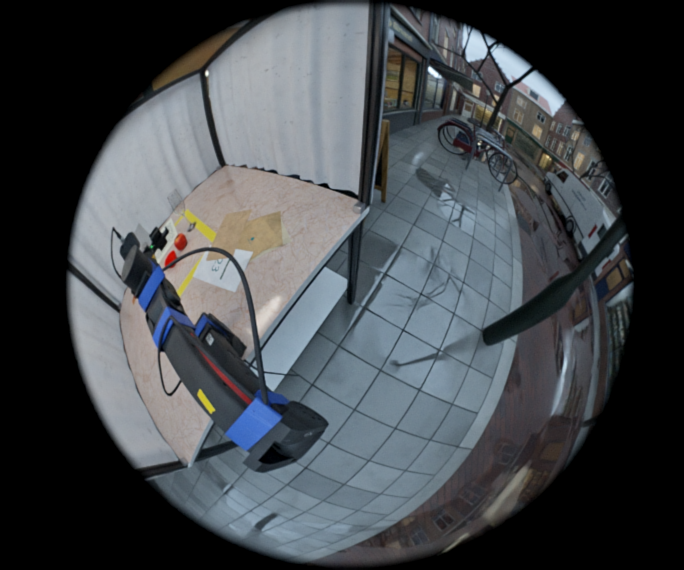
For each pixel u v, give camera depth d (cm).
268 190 64.5
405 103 266.3
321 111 38.3
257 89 31.1
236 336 38.4
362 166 45.3
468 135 210.2
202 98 26.9
